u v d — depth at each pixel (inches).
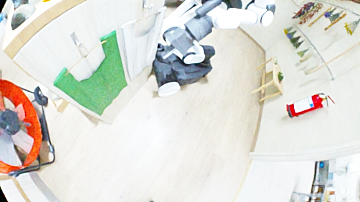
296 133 29.35
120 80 21.26
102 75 14.66
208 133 43.22
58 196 13.98
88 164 24.69
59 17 4.18
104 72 14.93
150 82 42.34
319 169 74.75
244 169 42.81
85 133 27.78
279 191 45.22
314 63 31.70
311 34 36.65
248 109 55.96
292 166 57.63
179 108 42.78
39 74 4.99
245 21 13.89
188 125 41.64
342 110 13.26
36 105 20.43
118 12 10.30
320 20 28.21
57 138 22.29
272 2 10.67
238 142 46.61
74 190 18.57
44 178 13.67
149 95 40.49
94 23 8.42
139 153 32.50
